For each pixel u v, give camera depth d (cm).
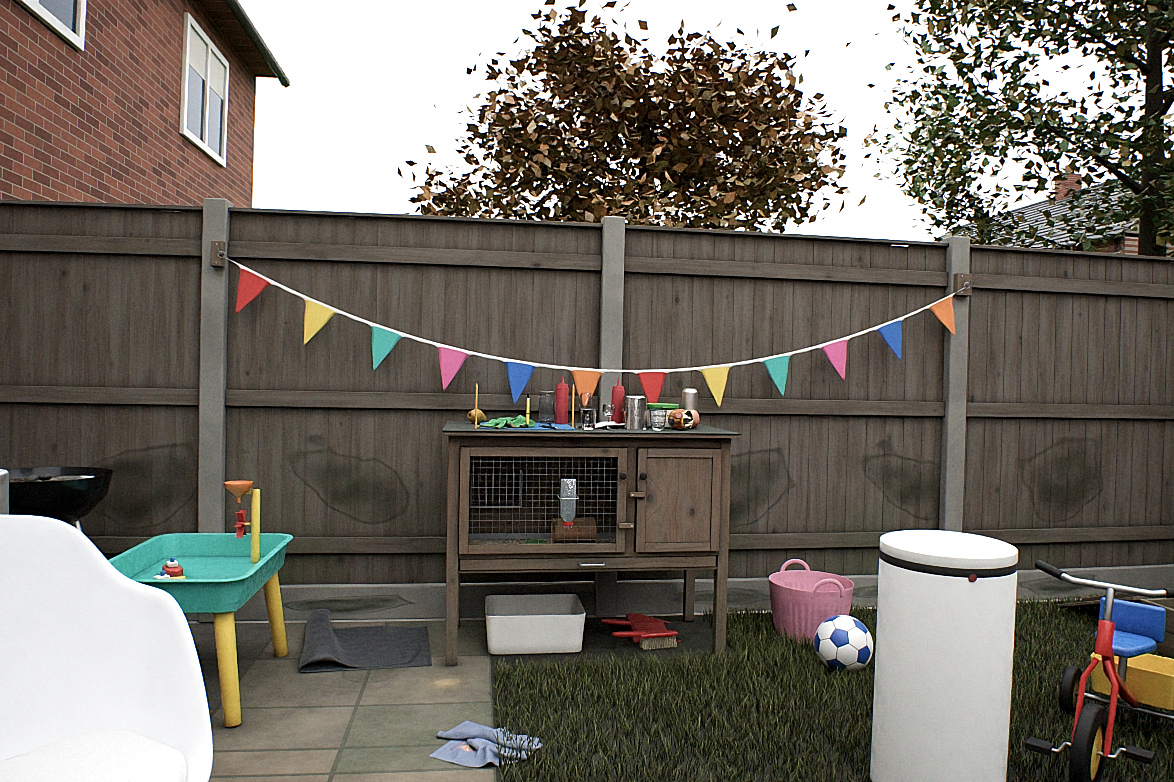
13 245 321.9
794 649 317.0
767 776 209.7
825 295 377.4
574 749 223.2
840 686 276.0
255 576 253.5
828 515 379.3
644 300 364.4
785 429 375.5
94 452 330.2
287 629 329.1
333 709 251.9
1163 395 406.7
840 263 378.2
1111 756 199.6
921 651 193.6
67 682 135.7
